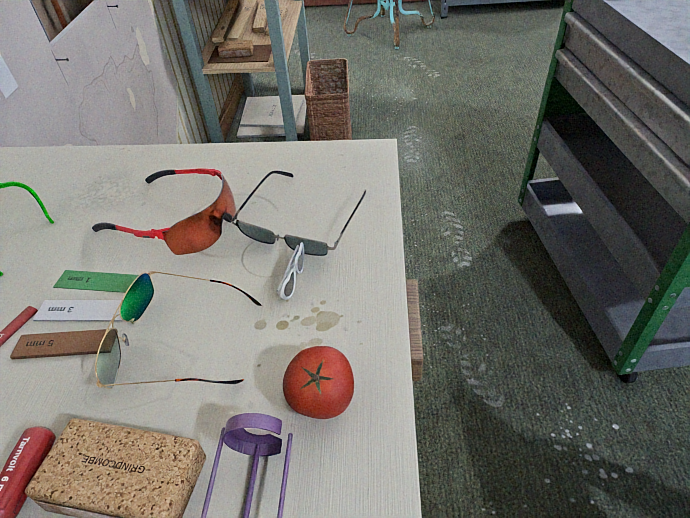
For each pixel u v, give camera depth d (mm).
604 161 1526
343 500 423
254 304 577
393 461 444
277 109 2445
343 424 470
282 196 713
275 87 2656
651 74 1055
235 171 761
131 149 818
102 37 1327
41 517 429
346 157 772
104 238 670
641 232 1308
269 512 420
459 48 2862
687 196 1000
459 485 1203
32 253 657
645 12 1264
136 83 1505
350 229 657
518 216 1853
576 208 1753
